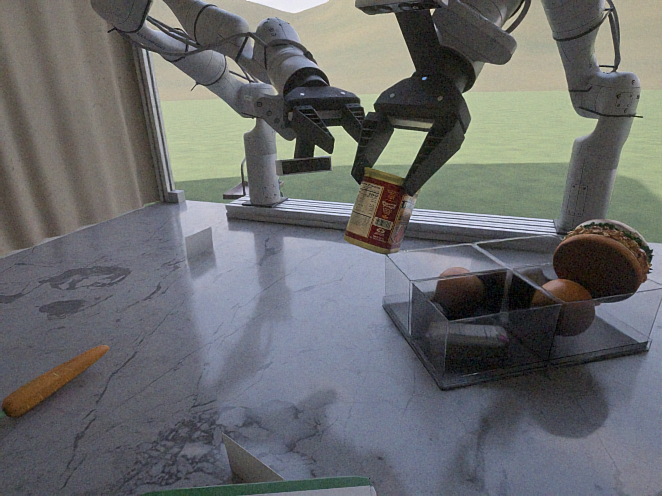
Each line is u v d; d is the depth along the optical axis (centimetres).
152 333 67.8
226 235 110.9
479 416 49.2
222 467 43.7
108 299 79.1
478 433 46.9
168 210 134.9
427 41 41.4
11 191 101.0
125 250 102.8
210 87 99.9
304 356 61.0
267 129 114.1
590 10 73.1
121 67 127.6
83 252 102.3
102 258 98.3
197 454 45.3
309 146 65.3
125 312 74.4
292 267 90.5
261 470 38.4
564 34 77.3
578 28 75.3
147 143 138.5
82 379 57.5
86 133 117.6
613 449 44.4
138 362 60.7
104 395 54.4
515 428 47.4
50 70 107.0
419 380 55.4
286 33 67.7
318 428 48.2
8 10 97.3
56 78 108.4
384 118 47.0
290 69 59.5
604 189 87.9
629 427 47.1
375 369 57.8
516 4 47.6
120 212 132.6
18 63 100.3
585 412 49.3
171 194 143.0
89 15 114.9
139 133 136.2
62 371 55.1
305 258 95.0
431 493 40.3
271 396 53.4
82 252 102.3
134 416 50.8
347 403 51.9
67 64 110.5
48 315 74.1
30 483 42.5
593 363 57.7
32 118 104.5
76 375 56.6
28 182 106.6
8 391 55.6
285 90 63.2
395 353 61.1
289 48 64.5
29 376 58.4
